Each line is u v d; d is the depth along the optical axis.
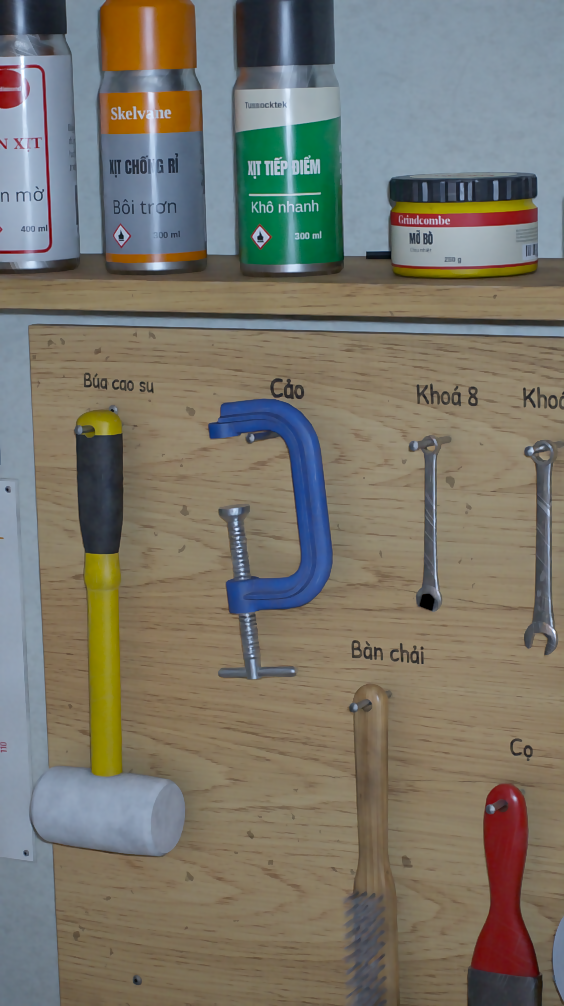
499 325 1.659
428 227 1.489
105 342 1.766
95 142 1.777
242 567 1.707
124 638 1.801
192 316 1.765
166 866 1.818
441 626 1.683
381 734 1.678
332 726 1.735
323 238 1.538
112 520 1.743
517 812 1.642
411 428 1.669
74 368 1.782
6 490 1.857
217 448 1.739
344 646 1.720
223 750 1.779
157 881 1.824
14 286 1.591
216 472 1.743
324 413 1.696
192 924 1.816
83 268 1.655
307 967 1.778
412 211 1.497
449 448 1.658
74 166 1.639
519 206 1.496
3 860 1.923
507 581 1.655
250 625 1.712
